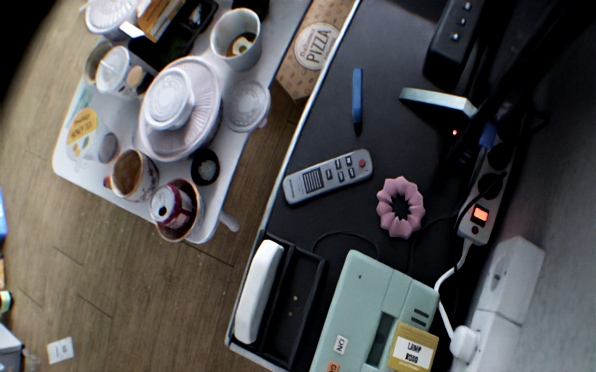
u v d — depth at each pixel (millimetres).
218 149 747
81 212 998
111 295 1035
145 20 568
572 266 390
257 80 738
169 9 631
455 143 551
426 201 701
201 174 731
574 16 220
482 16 633
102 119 702
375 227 695
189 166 743
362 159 662
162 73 597
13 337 928
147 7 538
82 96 685
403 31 671
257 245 638
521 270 468
